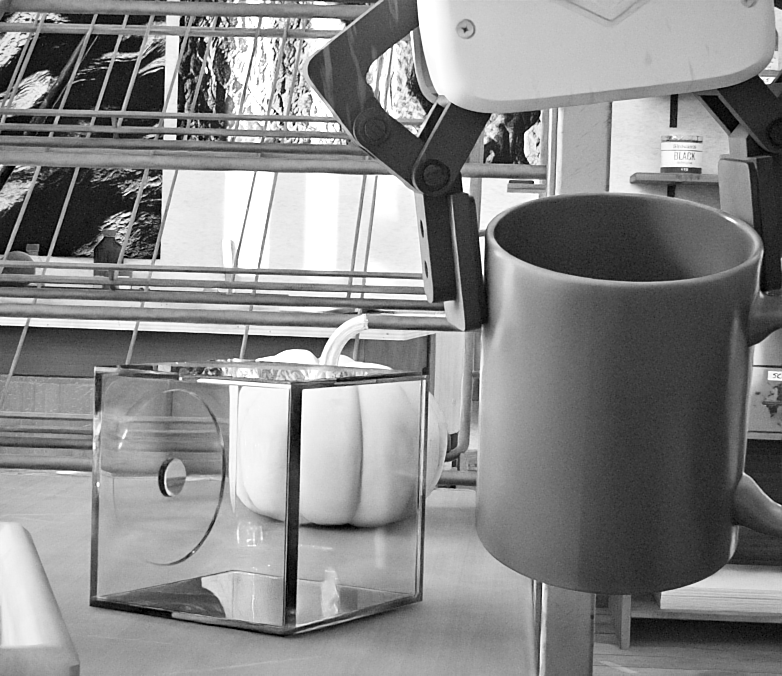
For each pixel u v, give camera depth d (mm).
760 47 561
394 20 565
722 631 5147
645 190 5667
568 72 552
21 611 359
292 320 1066
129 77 5749
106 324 2869
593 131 1025
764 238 579
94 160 1069
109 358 2923
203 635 586
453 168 566
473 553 762
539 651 1055
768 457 5649
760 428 5065
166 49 5741
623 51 554
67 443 1089
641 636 5161
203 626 600
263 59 5720
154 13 1065
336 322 1064
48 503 870
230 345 2888
